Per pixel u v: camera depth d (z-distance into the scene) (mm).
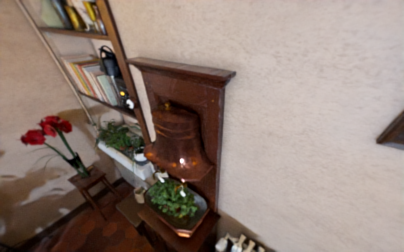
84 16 1005
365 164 448
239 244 981
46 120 1372
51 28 1197
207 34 514
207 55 552
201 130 754
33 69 1339
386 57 332
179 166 763
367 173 457
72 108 1619
